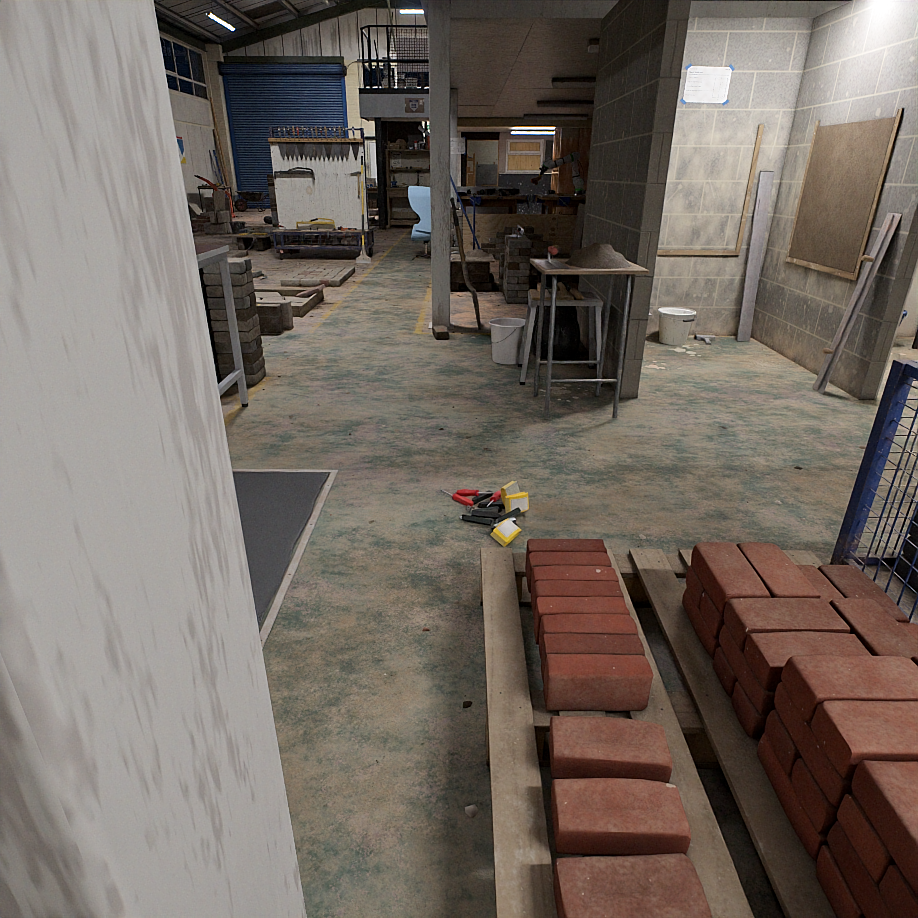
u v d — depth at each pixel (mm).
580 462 2764
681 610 1606
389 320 5390
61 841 176
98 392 180
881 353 3431
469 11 4209
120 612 193
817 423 3209
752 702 1232
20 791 167
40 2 154
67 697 167
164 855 223
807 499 2459
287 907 384
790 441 2991
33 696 157
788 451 2884
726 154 4384
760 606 1314
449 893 1110
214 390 264
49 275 158
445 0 4173
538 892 974
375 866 1152
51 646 160
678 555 1869
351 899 1100
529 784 1146
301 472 2636
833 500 2452
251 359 3670
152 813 214
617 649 1326
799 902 963
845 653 1186
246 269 3564
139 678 204
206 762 259
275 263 8695
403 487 2537
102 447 182
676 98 2922
